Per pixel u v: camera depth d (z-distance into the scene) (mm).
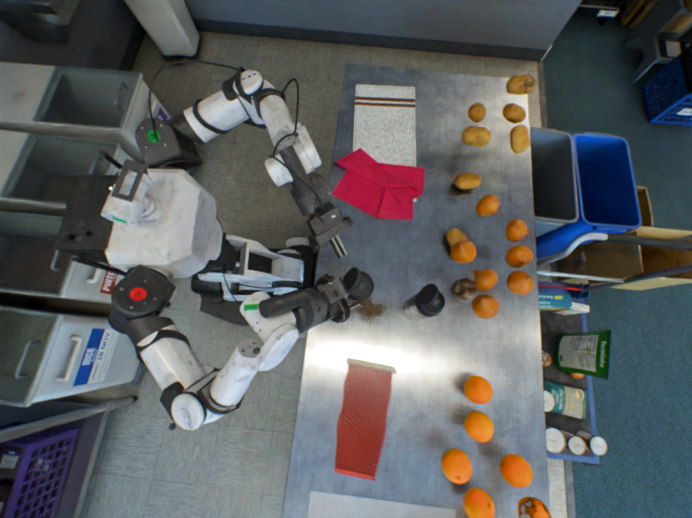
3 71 1467
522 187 1125
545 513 745
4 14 1484
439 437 907
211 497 1623
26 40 1642
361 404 926
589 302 1902
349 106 1218
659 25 2166
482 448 899
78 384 1288
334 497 864
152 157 774
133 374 1625
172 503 1616
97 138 1469
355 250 1059
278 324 574
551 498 1626
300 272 1362
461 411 926
